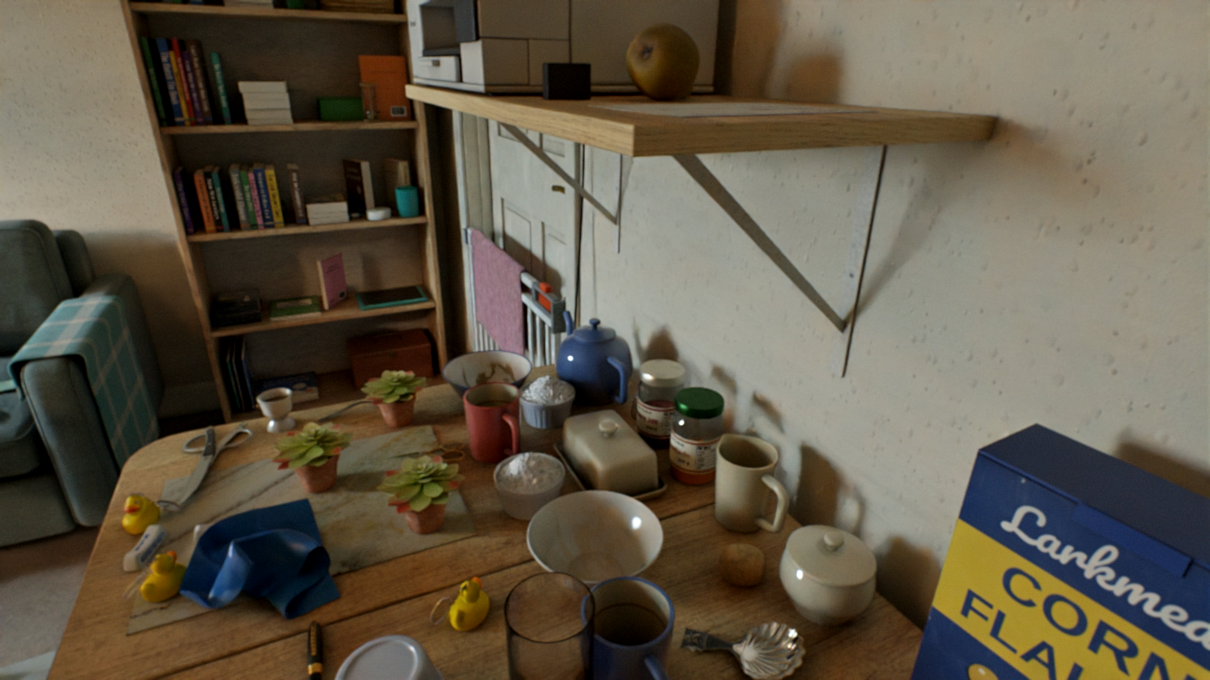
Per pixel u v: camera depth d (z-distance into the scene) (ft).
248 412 7.635
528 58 2.356
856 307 2.332
